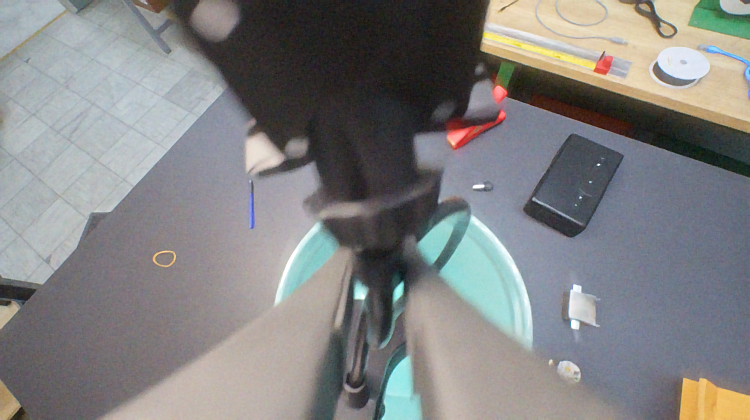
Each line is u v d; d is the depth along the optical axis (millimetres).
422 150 793
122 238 796
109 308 722
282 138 60
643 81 737
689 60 709
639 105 1363
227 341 56
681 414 516
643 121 1411
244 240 751
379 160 56
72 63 2531
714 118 696
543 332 594
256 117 54
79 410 639
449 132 82
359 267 78
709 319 570
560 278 630
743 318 564
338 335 62
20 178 2081
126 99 2272
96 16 2770
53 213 1926
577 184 640
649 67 749
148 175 870
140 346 678
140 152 2044
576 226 612
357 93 52
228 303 693
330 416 56
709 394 487
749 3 714
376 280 79
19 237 1883
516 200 708
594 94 1433
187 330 679
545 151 750
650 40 784
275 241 740
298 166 84
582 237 657
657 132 1419
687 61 709
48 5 2949
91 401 644
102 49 2558
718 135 1288
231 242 753
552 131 770
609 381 551
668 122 1355
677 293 593
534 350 54
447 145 790
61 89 2412
